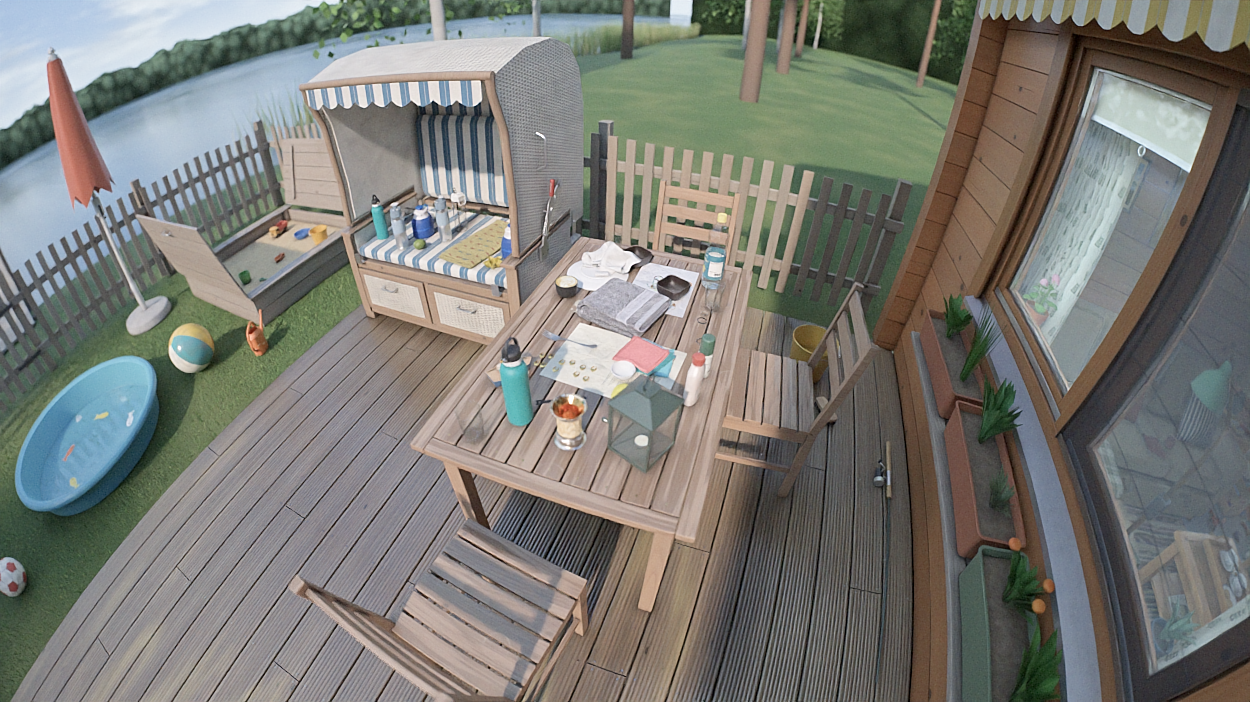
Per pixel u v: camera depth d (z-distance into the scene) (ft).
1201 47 1.337
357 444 6.835
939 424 4.990
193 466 6.055
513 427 4.260
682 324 5.541
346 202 7.815
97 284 8.249
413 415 7.388
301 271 9.662
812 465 6.924
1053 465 3.330
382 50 6.528
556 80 6.666
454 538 4.320
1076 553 2.614
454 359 8.481
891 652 4.617
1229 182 1.432
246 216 12.950
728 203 7.711
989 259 5.361
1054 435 3.445
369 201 8.350
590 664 4.710
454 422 4.262
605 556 5.748
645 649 4.825
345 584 5.086
